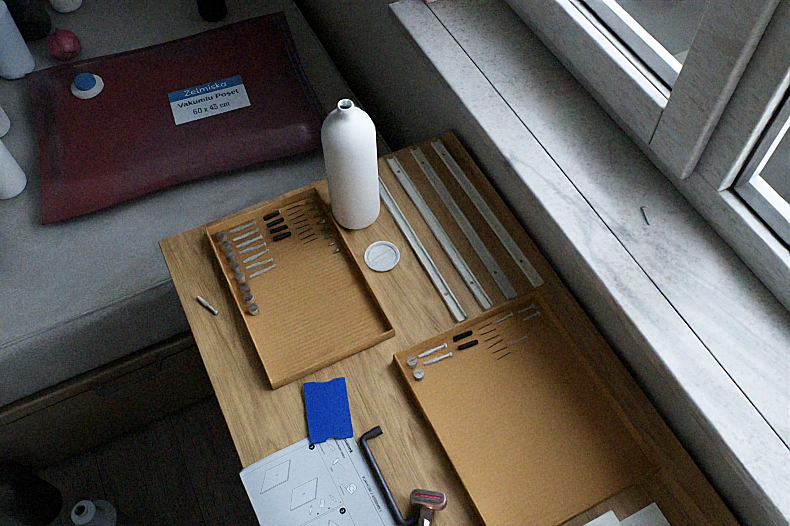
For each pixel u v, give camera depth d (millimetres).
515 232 1163
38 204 1454
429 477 946
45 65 1679
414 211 1190
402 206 1196
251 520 1646
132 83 1544
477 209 1190
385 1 1387
